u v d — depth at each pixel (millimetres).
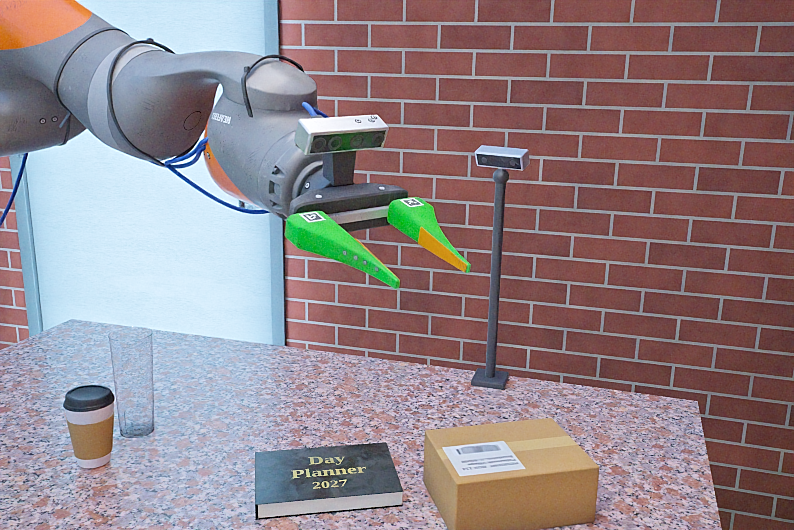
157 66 876
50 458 1116
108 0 2460
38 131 1029
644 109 2104
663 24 2042
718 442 2271
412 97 2269
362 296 2469
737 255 2131
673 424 1262
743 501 2294
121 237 2664
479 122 2233
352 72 2300
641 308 2237
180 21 2411
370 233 2409
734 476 2283
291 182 772
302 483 1019
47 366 1441
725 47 2016
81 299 2773
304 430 1211
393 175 2342
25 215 2732
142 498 1019
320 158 779
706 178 2104
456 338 2416
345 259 672
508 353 2381
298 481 1024
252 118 806
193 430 1205
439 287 2390
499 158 1293
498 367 2401
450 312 2400
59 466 1095
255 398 1321
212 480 1064
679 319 2215
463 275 2359
